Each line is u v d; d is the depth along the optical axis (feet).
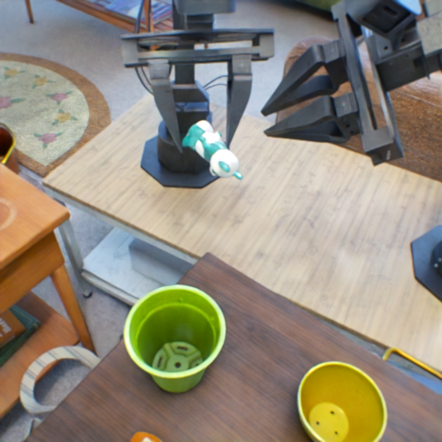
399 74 1.171
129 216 2.966
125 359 1.988
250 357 2.014
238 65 1.428
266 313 2.167
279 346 2.054
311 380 1.789
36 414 3.580
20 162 5.530
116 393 1.887
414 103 3.363
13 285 2.417
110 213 2.980
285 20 8.499
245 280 2.291
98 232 4.861
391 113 1.197
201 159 3.172
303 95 1.379
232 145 3.500
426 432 1.824
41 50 7.435
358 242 2.883
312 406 1.857
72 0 7.444
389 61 1.119
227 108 1.539
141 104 3.829
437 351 2.394
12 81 6.723
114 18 7.015
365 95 1.203
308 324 2.135
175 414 1.838
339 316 2.516
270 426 1.819
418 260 2.764
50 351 3.281
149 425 1.806
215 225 2.939
